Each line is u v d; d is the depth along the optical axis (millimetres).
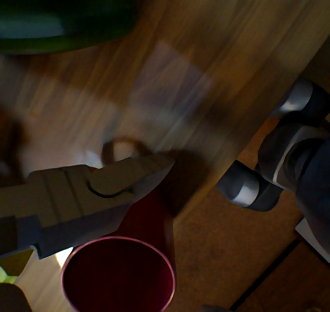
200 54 193
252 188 467
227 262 1379
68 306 267
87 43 164
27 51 161
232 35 190
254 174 489
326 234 245
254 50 194
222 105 206
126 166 97
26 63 190
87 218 74
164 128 210
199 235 1314
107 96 200
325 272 1021
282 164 391
